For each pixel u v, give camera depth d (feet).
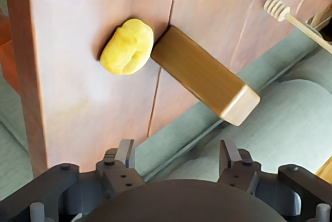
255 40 2.139
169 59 1.472
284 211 0.697
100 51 1.311
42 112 1.299
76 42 1.206
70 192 0.691
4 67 1.792
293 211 0.695
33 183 0.644
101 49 1.308
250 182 0.609
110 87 1.477
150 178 2.379
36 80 1.199
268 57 3.073
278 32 2.300
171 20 1.484
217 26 1.753
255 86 2.858
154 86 1.697
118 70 1.329
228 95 1.397
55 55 1.178
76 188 0.693
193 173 2.246
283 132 2.418
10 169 2.329
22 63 1.209
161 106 1.855
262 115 2.498
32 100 1.294
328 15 10.032
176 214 0.364
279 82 2.884
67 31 1.152
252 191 0.636
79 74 1.309
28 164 2.368
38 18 1.049
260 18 2.011
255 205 0.413
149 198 0.400
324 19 10.003
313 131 2.481
